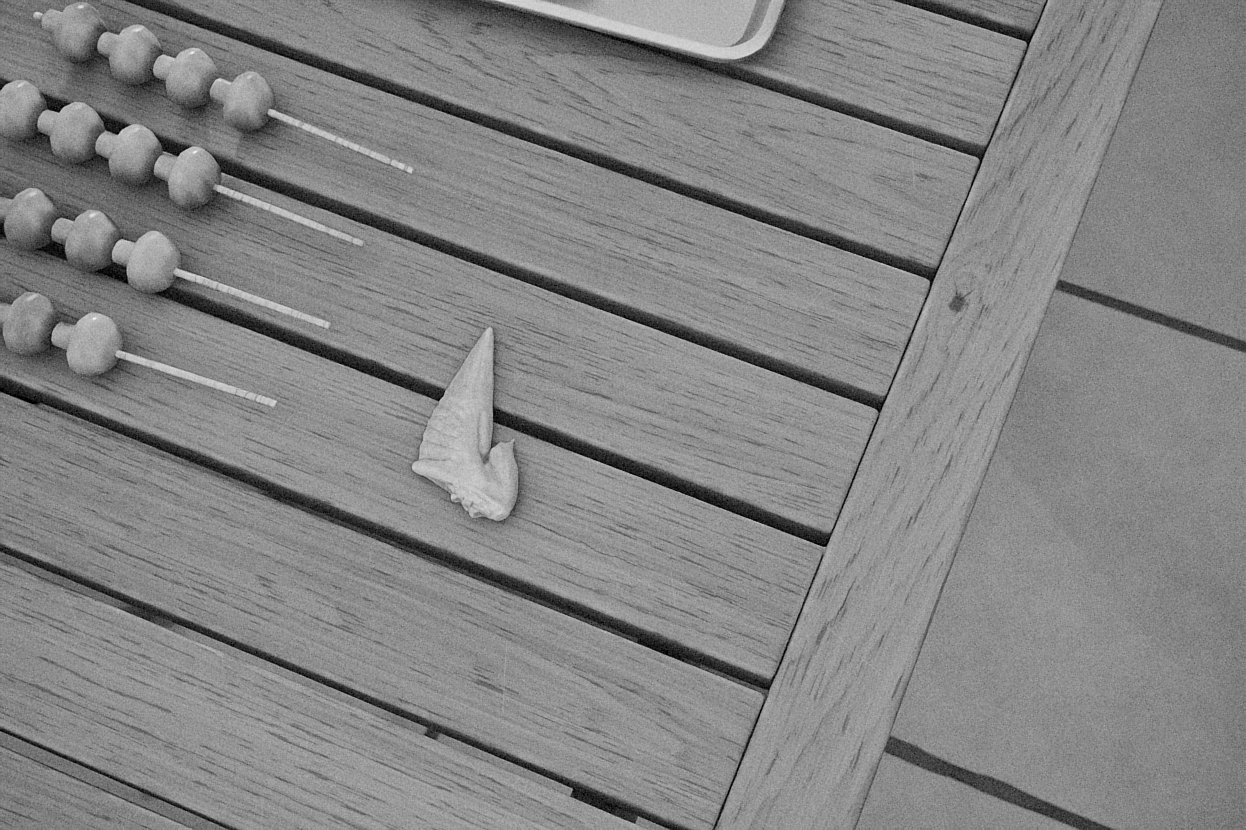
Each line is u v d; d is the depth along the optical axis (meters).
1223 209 1.629
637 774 0.699
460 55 0.840
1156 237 1.620
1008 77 0.822
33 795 0.706
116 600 1.476
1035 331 0.770
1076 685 1.457
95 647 0.729
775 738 0.702
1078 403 1.557
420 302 0.788
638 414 0.761
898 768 1.435
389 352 0.778
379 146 0.821
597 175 0.810
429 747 0.706
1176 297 1.595
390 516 0.747
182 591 0.737
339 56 0.842
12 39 0.852
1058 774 1.429
